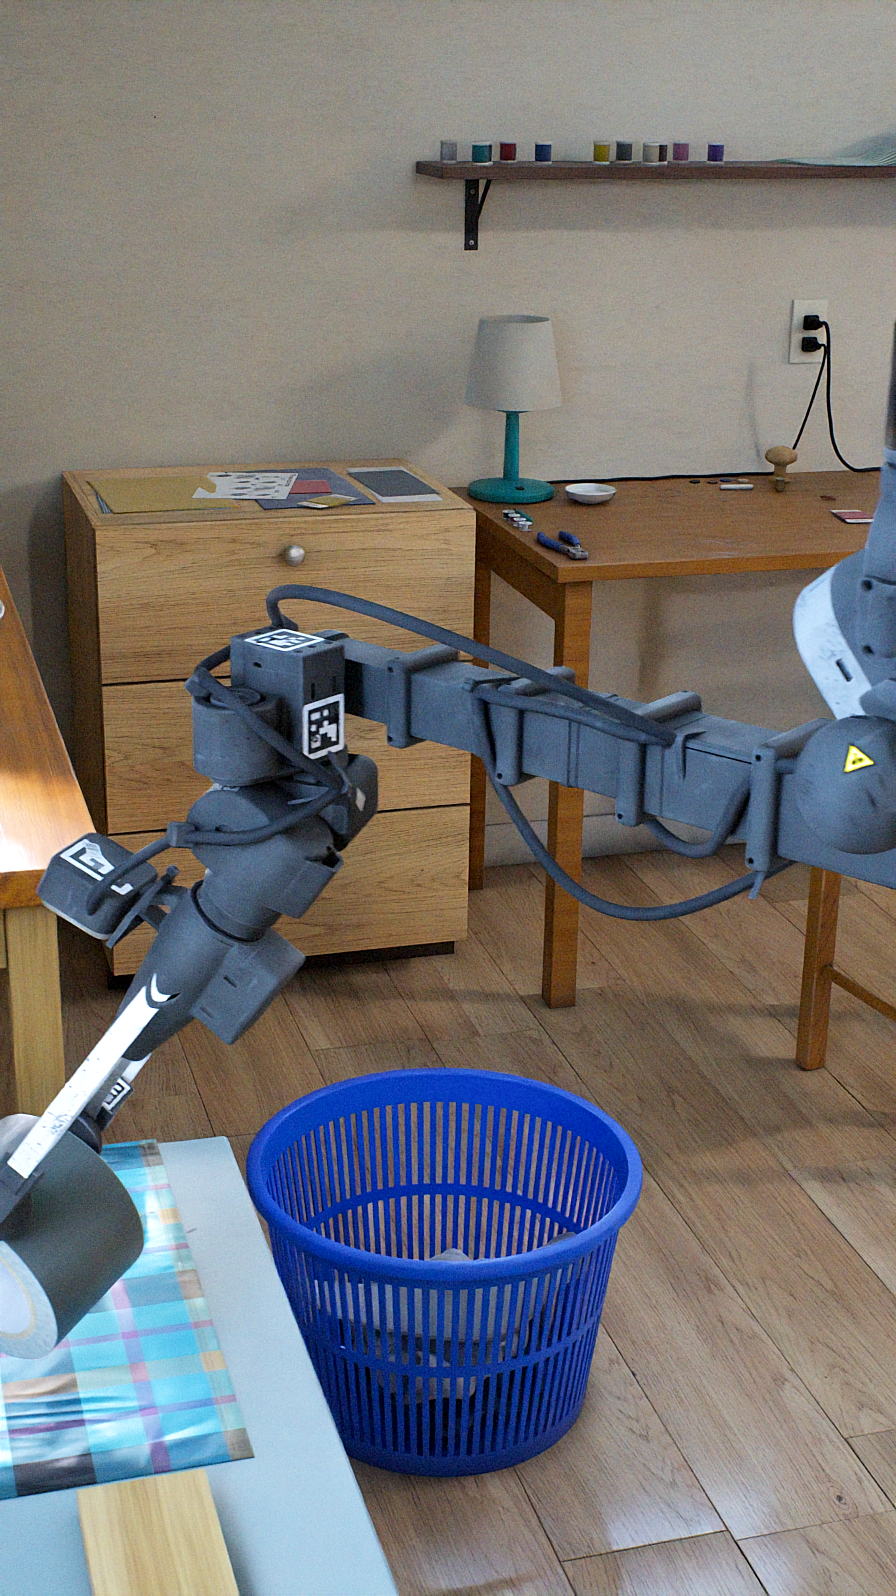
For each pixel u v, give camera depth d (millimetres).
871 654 731
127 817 3267
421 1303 2334
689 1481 2293
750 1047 3286
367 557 3233
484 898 3838
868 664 741
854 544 3293
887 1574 2159
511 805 1024
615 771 979
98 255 3415
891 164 3575
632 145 3601
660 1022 3366
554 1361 2493
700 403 3796
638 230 3655
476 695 1014
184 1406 1215
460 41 3461
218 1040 3280
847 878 3957
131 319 3464
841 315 3816
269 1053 3241
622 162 3531
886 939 3690
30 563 3554
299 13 3375
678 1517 2237
